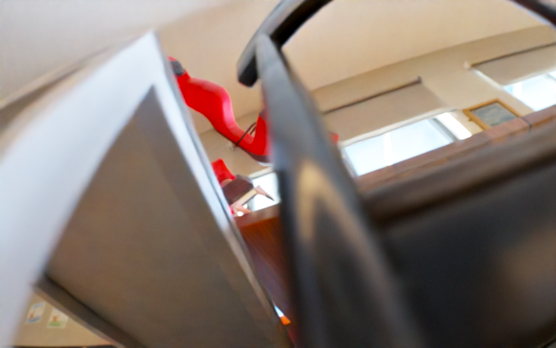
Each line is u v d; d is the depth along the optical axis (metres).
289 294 0.073
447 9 2.220
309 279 0.068
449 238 0.068
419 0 2.171
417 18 2.286
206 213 0.267
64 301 0.393
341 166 0.096
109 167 0.255
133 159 0.252
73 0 1.849
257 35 0.289
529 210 0.064
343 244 0.070
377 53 2.507
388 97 2.109
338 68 2.586
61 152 0.084
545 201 0.063
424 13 2.253
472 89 1.864
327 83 2.681
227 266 0.328
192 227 0.321
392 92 2.144
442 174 0.081
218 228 0.282
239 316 0.493
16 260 0.057
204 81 0.859
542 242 0.056
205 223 0.276
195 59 2.396
